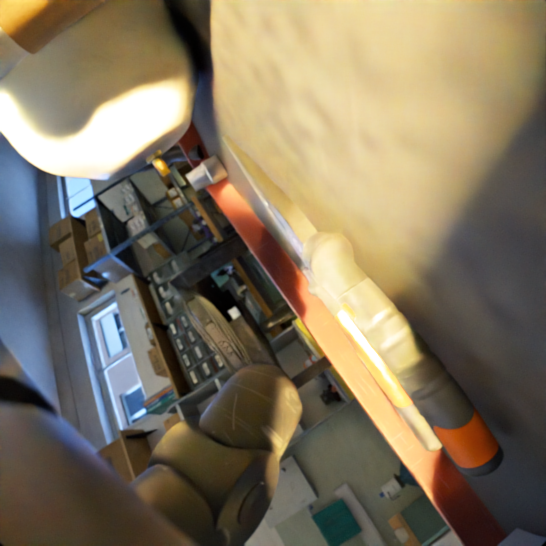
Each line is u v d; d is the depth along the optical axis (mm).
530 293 60
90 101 126
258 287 1855
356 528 1503
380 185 90
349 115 83
